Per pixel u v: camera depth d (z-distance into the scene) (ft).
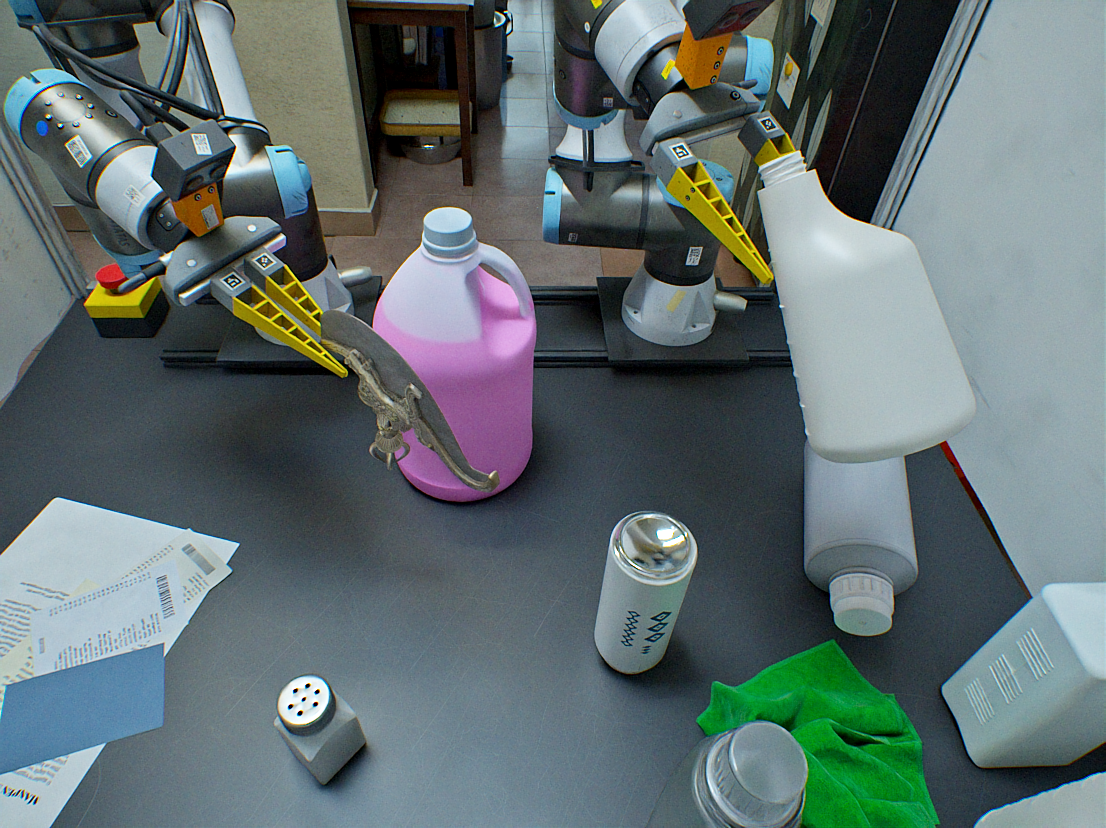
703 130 1.592
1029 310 2.354
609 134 2.597
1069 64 2.160
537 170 9.385
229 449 2.641
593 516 2.487
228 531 2.389
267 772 1.870
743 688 2.063
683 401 2.908
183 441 2.660
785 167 1.394
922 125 2.816
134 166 1.643
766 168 1.413
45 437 2.649
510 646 2.140
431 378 2.055
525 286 2.129
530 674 2.082
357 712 1.987
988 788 1.908
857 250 1.349
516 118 10.488
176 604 2.190
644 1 1.592
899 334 1.353
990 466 2.545
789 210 1.398
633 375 3.008
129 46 2.148
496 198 8.835
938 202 2.831
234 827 1.779
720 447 2.738
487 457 2.345
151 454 2.611
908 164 2.949
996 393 2.515
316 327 1.711
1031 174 2.320
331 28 6.572
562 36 1.820
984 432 2.577
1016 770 1.943
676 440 2.755
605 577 1.854
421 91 9.520
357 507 2.478
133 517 2.413
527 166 9.453
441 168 9.327
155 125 1.481
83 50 2.071
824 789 1.785
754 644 2.173
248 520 2.423
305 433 2.710
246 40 6.628
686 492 2.577
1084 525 2.115
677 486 2.595
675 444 2.740
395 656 2.105
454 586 2.275
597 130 2.583
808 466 2.431
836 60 5.209
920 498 2.597
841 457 1.465
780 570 2.361
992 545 2.463
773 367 3.076
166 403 2.794
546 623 2.197
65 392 2.816
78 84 1.718
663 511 2.514
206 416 2.753
